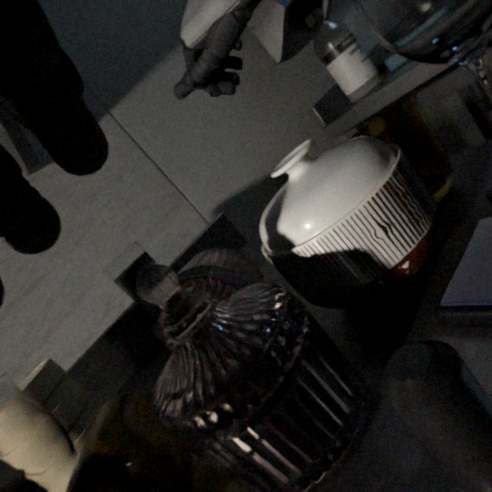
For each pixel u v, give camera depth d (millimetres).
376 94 780
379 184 212
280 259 247
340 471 180
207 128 801
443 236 273
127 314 575
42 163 610
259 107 894
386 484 157
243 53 898
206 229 677
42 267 584
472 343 183
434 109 1375
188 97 789
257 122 882
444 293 209
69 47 667
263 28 901
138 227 680
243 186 826
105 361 546
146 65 748
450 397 94
